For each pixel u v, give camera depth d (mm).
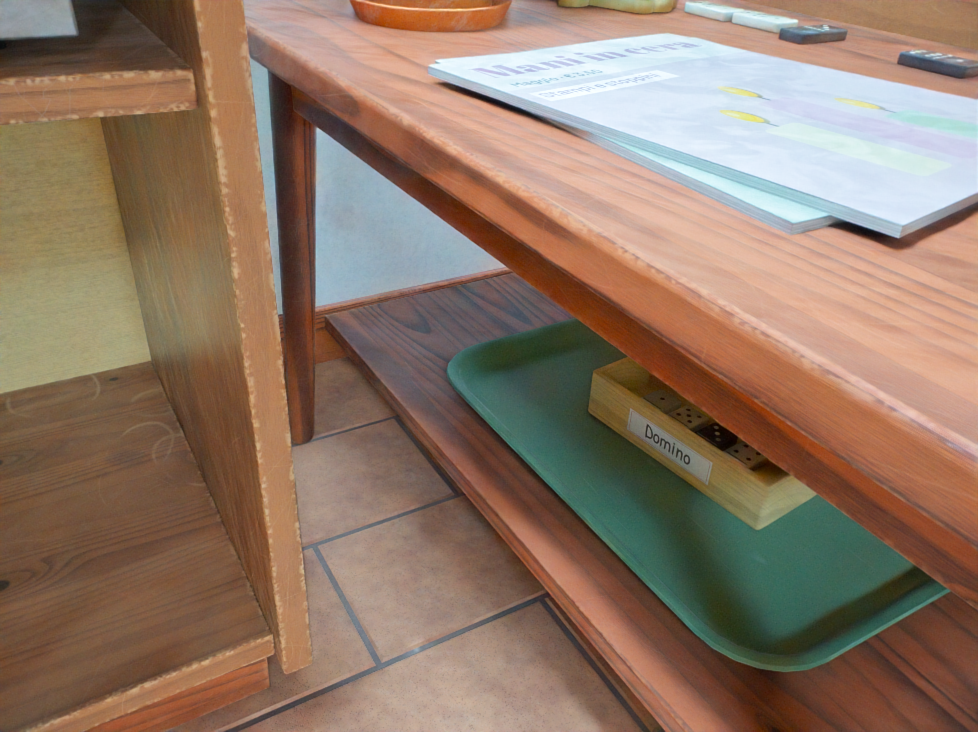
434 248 1039
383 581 731
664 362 356
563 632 693
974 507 203
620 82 460
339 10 658
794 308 261
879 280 281
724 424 334
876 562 551
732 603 515
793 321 254
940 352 241
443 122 416
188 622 573
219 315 461
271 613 552
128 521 653
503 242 447
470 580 736
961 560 259
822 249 301
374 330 787
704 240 304
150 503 671
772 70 501
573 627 697
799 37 612
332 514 799
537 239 339
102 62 369
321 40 563
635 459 632
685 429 598
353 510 805
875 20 770
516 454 637
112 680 533
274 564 510
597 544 558
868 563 550
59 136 712
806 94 452
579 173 360
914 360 237
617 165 371
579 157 379
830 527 578
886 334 249
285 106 685
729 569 540
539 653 673
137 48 395
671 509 586
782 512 580
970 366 236
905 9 744
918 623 514
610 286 305
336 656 663
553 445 642
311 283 786
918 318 259
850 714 458
